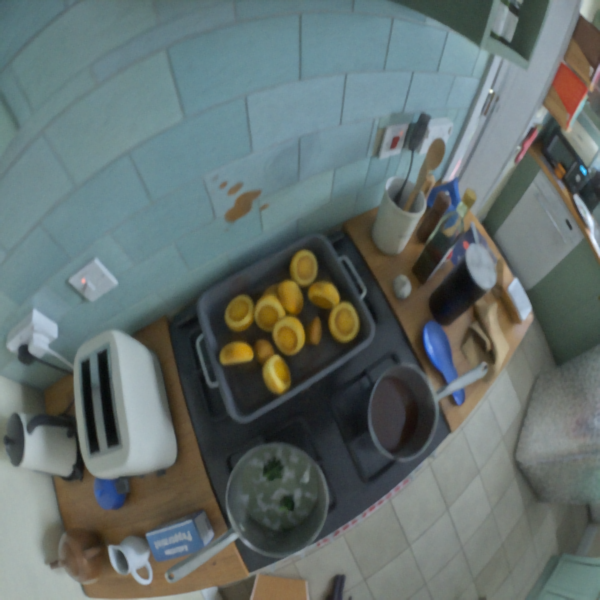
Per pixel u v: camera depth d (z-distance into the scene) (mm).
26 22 71
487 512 968
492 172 1218
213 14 206
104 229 347
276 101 351
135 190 336
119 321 535
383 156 562
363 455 492
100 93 201
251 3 214
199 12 197
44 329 353
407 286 604
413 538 1001
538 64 549
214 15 208
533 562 643
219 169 400
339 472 480
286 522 402
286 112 375
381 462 482
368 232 718
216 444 509
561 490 637
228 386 489
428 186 598
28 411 426
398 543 1001
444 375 527
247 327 547
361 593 886
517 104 816
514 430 1162
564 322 1140
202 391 542
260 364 540
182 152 338
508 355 542
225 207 473
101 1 121
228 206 475
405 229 587
